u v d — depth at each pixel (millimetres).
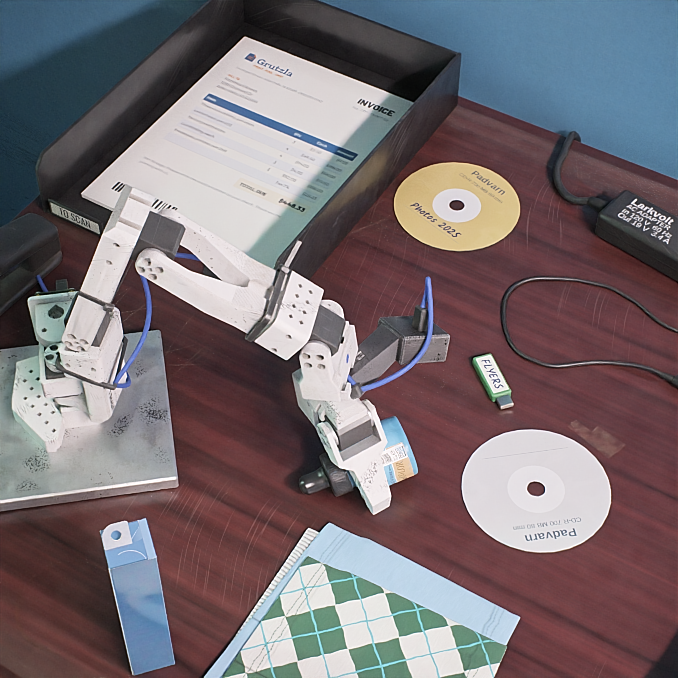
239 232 1358
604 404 1239
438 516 1165
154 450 1189
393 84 1505
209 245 1047
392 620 1097
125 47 1771
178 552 1143
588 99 1440
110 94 1401
